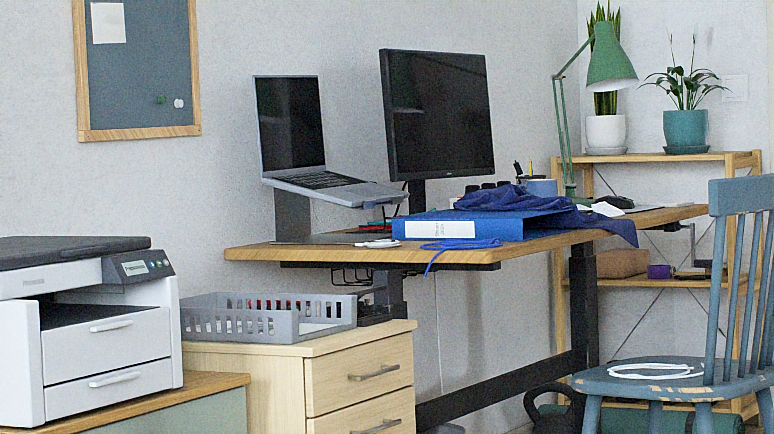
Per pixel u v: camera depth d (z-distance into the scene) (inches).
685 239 217.26
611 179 221.46
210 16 151.36
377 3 176.99
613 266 210.37
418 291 184.57
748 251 213.44
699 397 137.78
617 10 219.37
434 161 170.00
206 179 150.81
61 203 134.02
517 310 206.14
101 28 137.60
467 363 194.63
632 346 221.77
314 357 127.48
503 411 202.75
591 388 143.01
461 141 175.35
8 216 128.78
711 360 138.34
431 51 171.28
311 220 165.84
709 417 139.04
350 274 172.20
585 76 222.14
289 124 155.53
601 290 223.27
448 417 159.30
